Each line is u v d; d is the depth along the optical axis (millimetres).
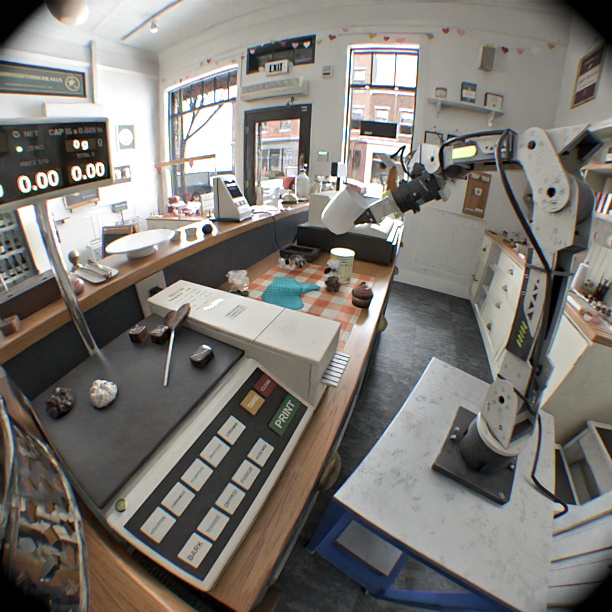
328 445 347
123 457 196
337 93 2241
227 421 287
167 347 358
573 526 425
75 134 198
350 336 586
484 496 249
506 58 1318
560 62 1088
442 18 1346
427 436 357
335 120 2431
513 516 212
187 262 619
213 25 2003
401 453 334
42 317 277
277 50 2230
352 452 1204
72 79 1676
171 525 173
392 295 2770
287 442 314
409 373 1729
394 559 524
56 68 1440
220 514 207
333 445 402
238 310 423
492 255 2151
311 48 2129
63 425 205
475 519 224
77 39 1441
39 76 1336
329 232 1015
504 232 2198
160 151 3538
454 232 2537
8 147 133
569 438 840
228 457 260
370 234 975
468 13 1217
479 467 281
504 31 1169
